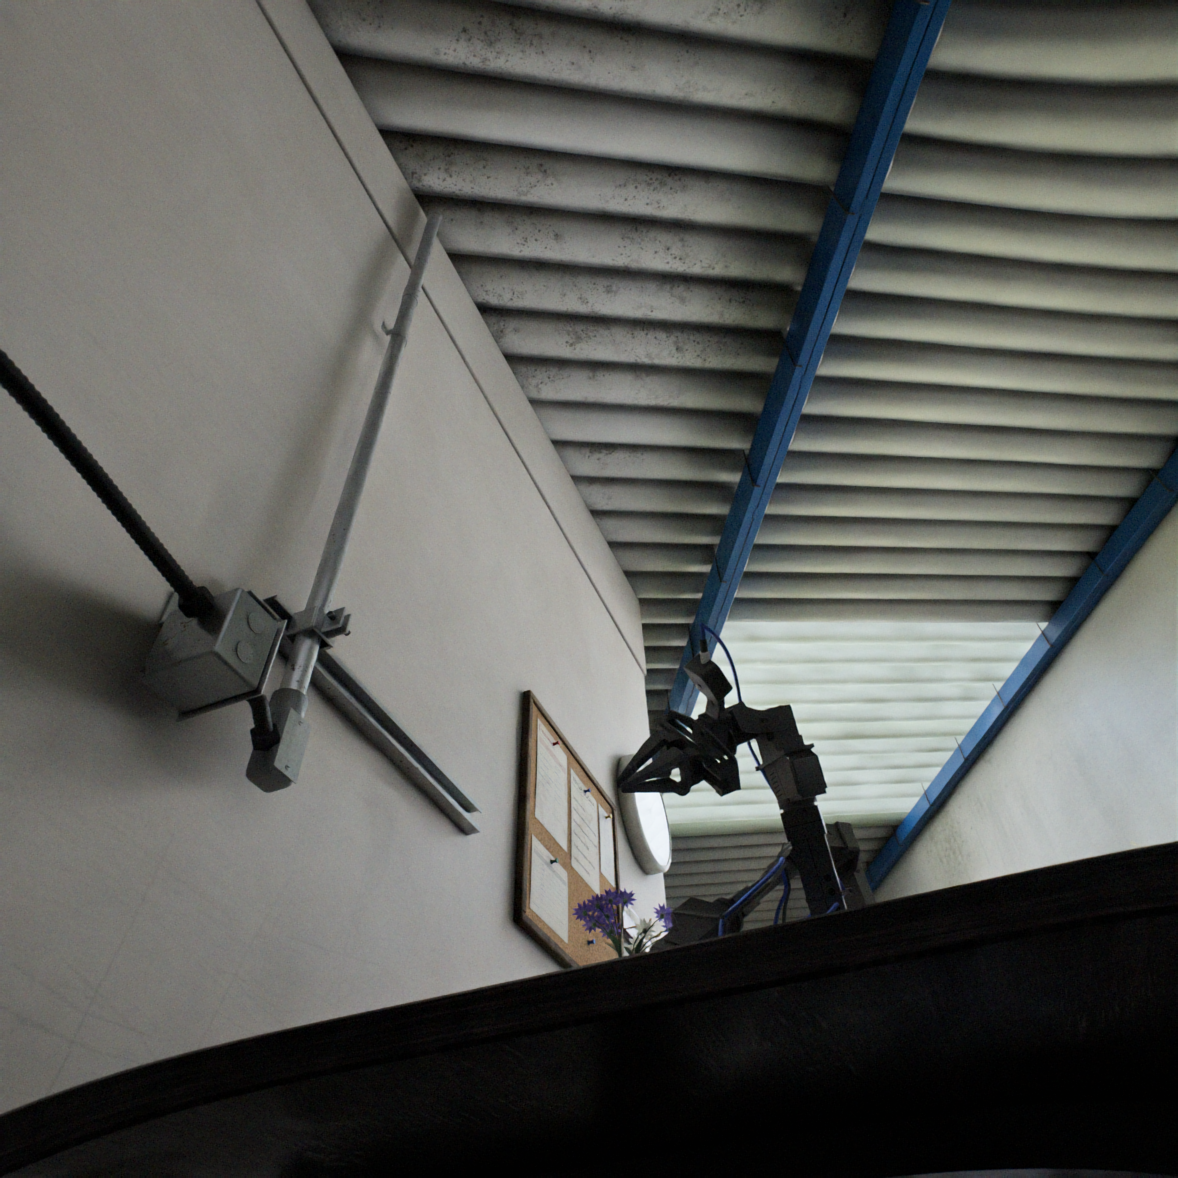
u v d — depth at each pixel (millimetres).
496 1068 373
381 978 940
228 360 1022
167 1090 393
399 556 1294
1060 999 343
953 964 315
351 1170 474
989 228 2183
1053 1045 380
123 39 1043
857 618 3203
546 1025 344
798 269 2173
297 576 1021
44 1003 590
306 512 1083
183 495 871
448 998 369
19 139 827
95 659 705
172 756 752
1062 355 2533
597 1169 481
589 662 2122
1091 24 1912
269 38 1436
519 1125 434
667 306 2188
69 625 691
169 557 705
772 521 2812
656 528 2726
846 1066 392
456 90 1781
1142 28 1939
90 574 727
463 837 1217
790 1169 447
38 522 694
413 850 1081
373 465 1306
